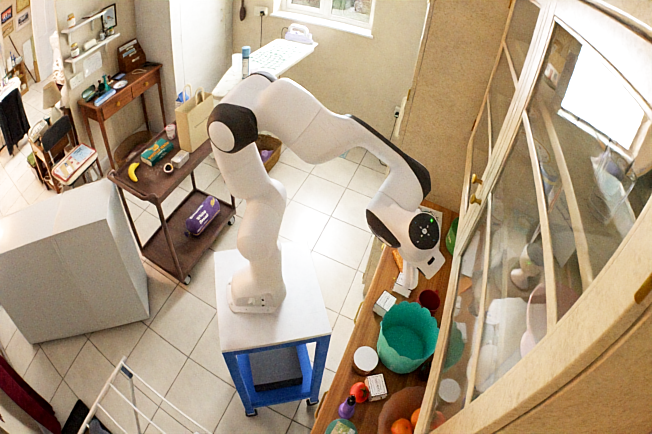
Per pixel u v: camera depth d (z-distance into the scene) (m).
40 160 2.198
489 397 0.325
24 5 2.877
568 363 0.199
